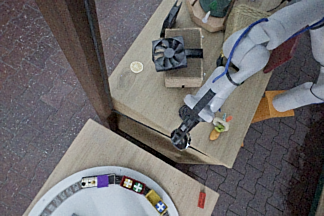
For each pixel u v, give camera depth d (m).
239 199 1.741
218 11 0.990
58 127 1.611
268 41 0.483
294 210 1.805
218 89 0.543
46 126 1.598
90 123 0.924
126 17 1.918
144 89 0.897
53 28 0.351
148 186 0.894
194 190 0.942
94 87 0.574
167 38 0.829
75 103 1.672
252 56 0.470
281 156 1.895
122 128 1.569
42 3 0.292
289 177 1.864
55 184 0.848
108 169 0.880
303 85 0.940
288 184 1.848
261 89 1.002
